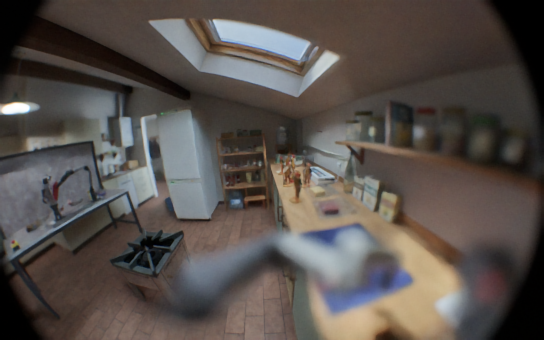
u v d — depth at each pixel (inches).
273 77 47.19
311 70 37.38
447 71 8.45
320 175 44.77
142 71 42.53
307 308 17.13
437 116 12.45
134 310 26.39
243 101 85.76
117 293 29.77
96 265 37.82
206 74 48.03
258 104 82.89
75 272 27.88
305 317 17.84
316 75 31.00
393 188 23.48
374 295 10.07
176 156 75.19
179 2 12.09
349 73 22.89
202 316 4.44
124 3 9.00
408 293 8.58
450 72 8.17
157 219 88.42
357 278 6.02
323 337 7.69
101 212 64.40
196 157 76.06
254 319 31.55
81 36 12.12
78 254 38.51
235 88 60.36
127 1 8.83
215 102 93.74
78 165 47.30
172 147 73.83
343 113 40.04
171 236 41.64
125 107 105.47
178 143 73.49
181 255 41.24
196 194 81.10
